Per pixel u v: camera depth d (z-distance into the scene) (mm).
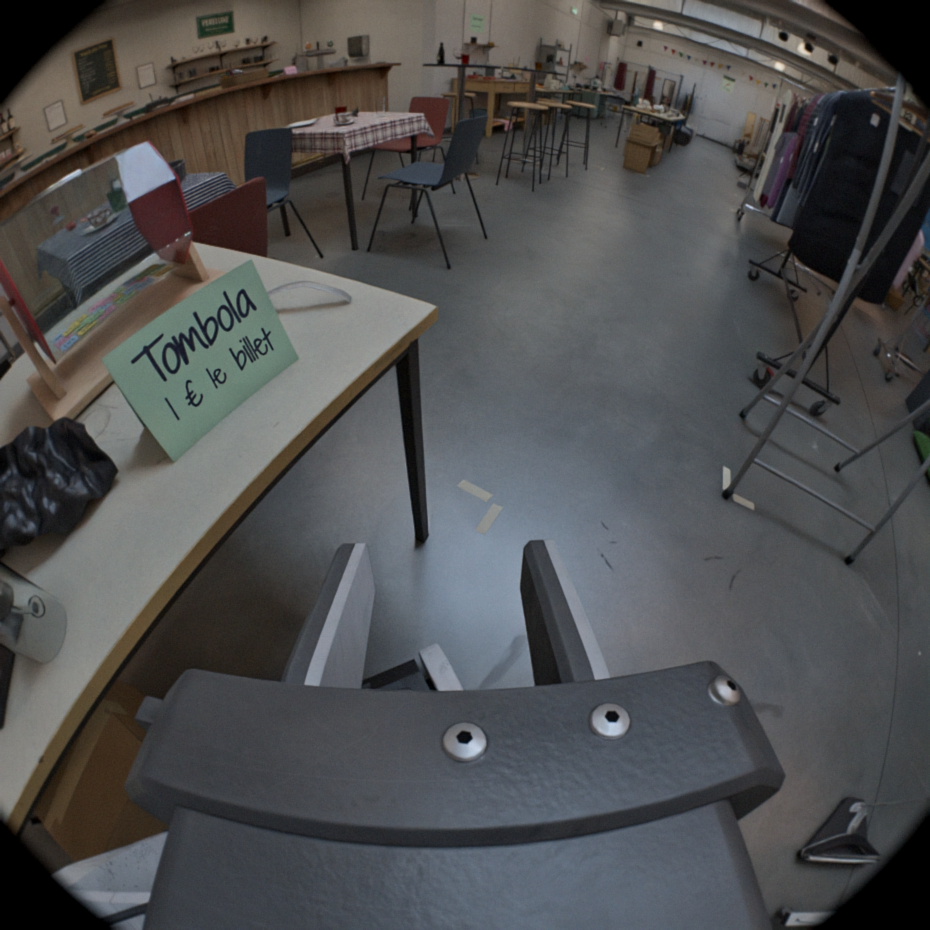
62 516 328
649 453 1406
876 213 1011
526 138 3598
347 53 3983
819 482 1362
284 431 445
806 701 859
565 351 1720
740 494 1313
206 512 378
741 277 2456
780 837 615
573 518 1240
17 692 223
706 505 1282
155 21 2072
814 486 1348
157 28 2173
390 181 3151
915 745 656
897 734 709
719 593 1092
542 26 4946
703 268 2441
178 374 392
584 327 1841
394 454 1356
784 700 873
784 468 1397
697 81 8495
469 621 1043
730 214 3559
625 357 1726
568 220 2700
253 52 3518
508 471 1334
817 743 771
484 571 1130
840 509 1075
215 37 2900
